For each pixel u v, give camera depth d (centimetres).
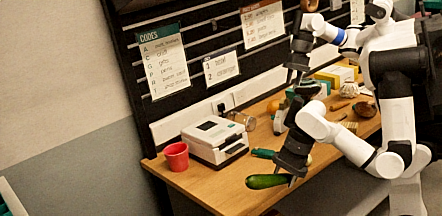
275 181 128.4
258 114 207.8
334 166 272.0
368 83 128.2
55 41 149.7
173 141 194.6
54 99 154.3
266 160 165.4
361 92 210.7
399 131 110.0
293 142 122.8
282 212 237.3
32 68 146.7
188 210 211.1
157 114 179.9
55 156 159.5
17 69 143.4
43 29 146.1
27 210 156.9
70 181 165.8
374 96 134.5
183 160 165.4
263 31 210.1
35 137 152.9
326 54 244.4
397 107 109.5
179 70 182.0
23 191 154.3
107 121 170.3
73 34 153.3
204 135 165.5
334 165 273.1
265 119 201.0
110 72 166.2
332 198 241.7
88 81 161.2
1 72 140.2
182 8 175.9
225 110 200.6
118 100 171.3
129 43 163.8
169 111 183.7
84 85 160.5
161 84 177.6
